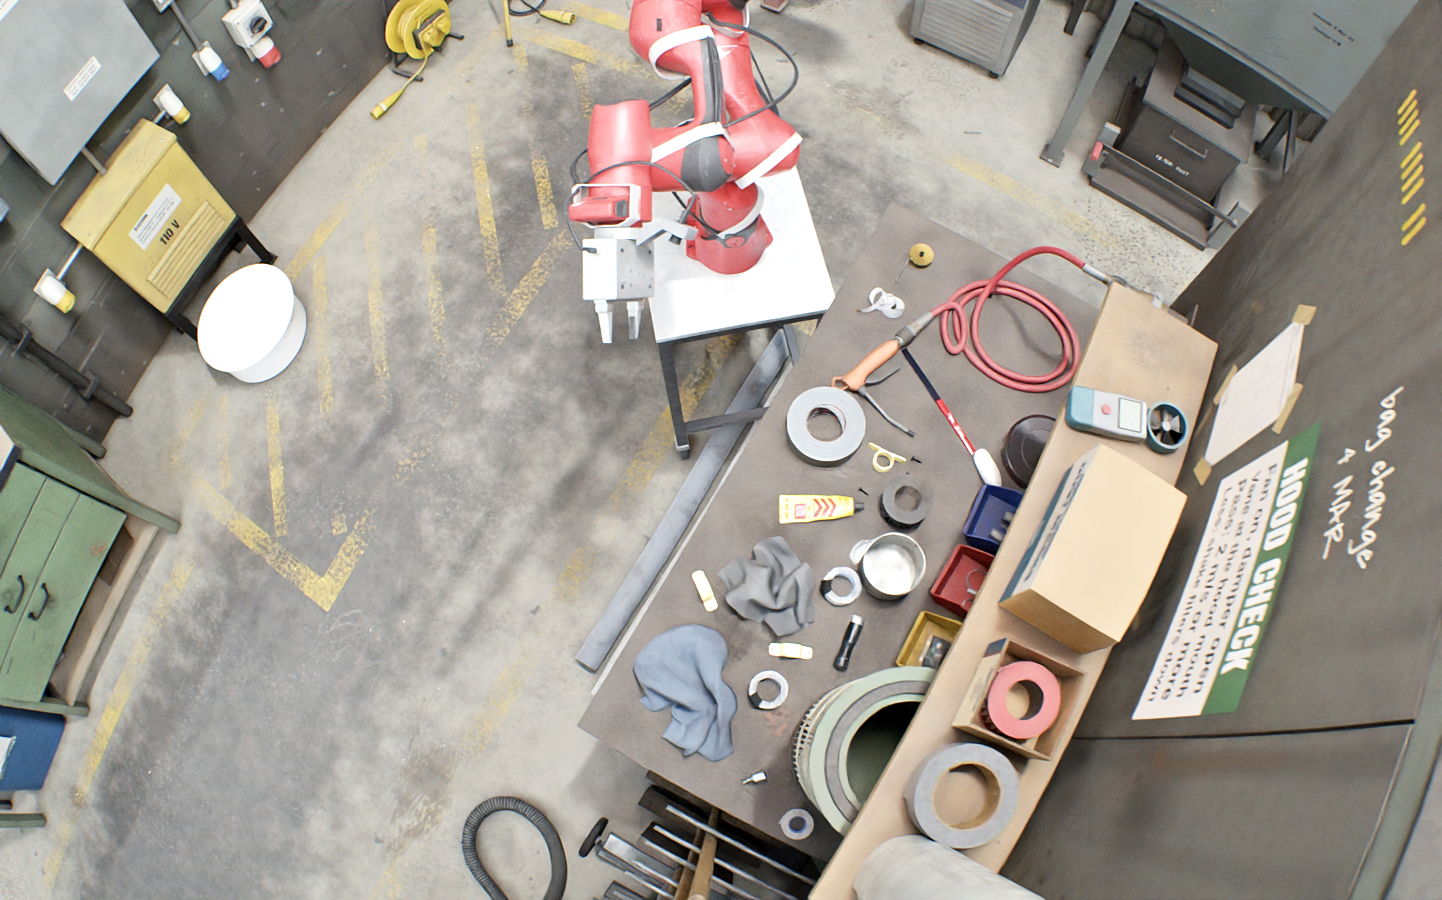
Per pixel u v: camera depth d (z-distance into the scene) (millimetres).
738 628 1446
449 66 2986
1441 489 429
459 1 3119
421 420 2507
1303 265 867
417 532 2395
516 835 2116
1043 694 892
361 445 2482
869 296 1649
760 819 1339
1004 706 889
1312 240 861
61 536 1824
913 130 2855
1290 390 778
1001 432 1559
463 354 2577
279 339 2426
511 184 2784
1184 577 857
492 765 2180
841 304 1644
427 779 2161
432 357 2575
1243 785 516
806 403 1531
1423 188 581
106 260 1954
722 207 1559
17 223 1728
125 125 1970
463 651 2284
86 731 2145
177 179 2082
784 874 2087
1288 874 395
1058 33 3055
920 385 1589
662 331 1731
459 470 2456
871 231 2713
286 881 2034
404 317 2622
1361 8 1488
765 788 1357
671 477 2449
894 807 905
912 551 1459
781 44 2993
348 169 2830
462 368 2561
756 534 1499
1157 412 1060
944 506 1514
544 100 2909
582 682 2261
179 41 1991
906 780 915
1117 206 2766
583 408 2517
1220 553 780
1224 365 1041
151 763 2128
